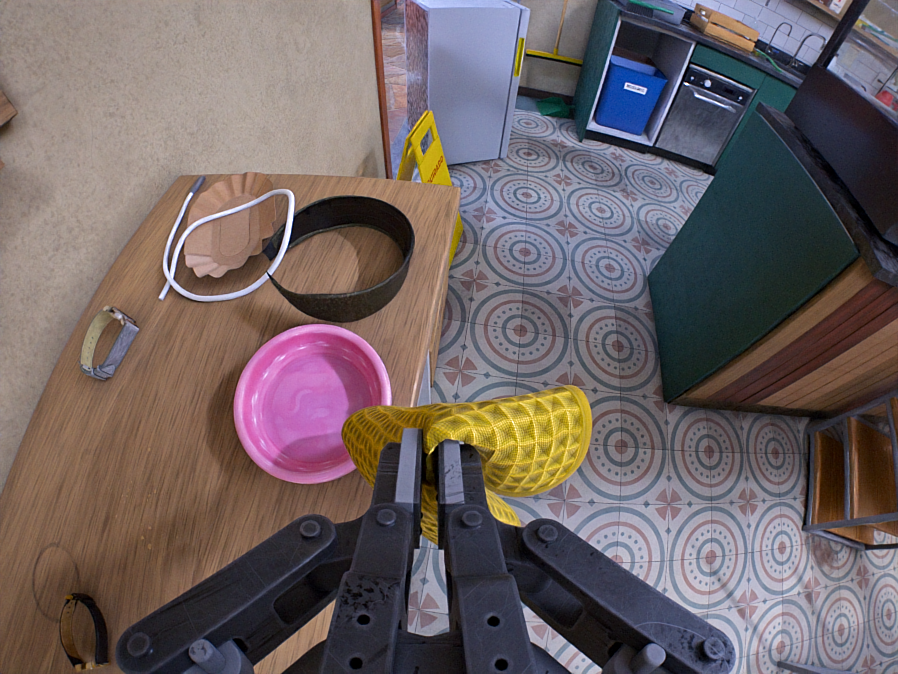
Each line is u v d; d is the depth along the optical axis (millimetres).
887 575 748
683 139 1869
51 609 151
